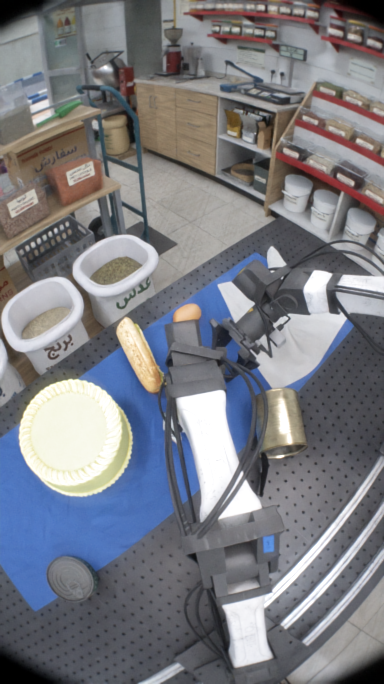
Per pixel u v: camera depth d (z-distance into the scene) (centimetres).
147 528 58.9
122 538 57.4
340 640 85.7
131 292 124.7
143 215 182.4
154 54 260.4
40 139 108.2
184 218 238.0
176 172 282.3
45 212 106.9
